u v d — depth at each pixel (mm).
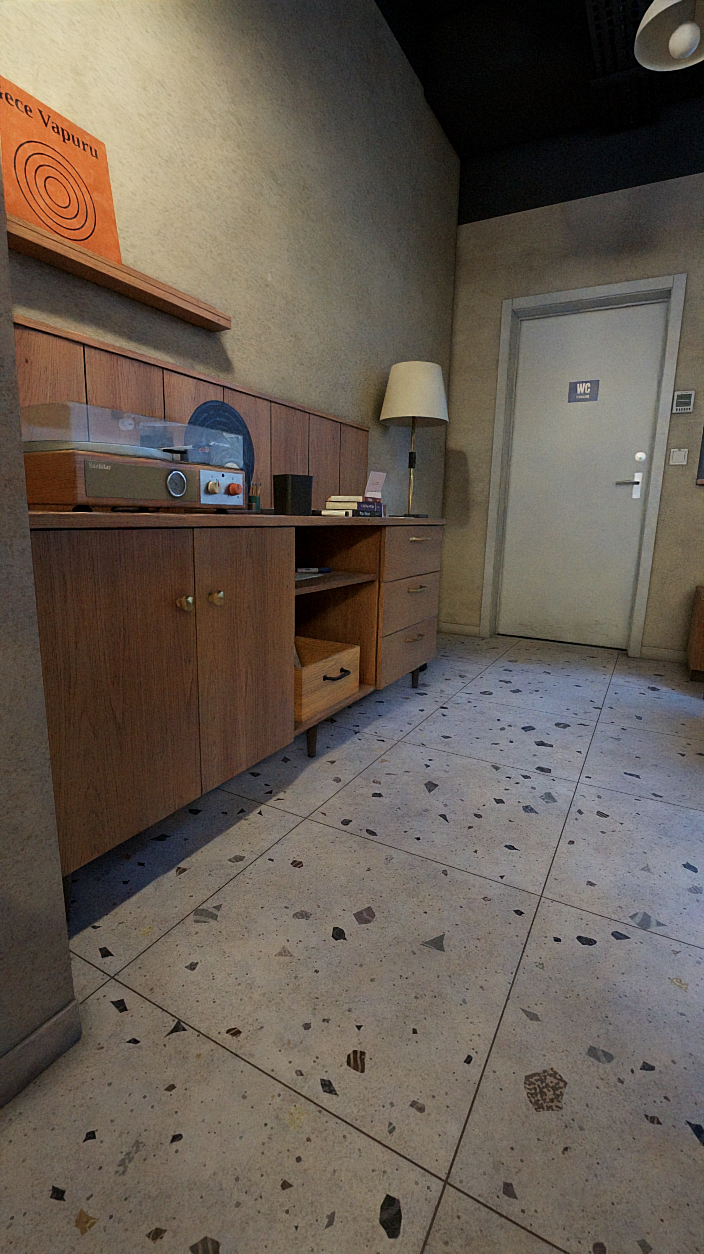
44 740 723
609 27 2245
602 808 1533
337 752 1858
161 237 1509
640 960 997
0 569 649
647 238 2908
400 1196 636
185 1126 705
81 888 1153
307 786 1620
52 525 868
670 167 2807
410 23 2566
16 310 1203
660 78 2599
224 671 1289
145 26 1381
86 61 1263
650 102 2654
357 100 2258
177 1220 607
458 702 2391
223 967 963
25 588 678
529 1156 680
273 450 2019
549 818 1476
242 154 1734
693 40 1470
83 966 954
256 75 1742
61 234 1220
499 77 2637
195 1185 641
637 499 3273
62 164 1226
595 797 1593
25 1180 638
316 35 1977
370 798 1560
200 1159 668
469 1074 784
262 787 1607
